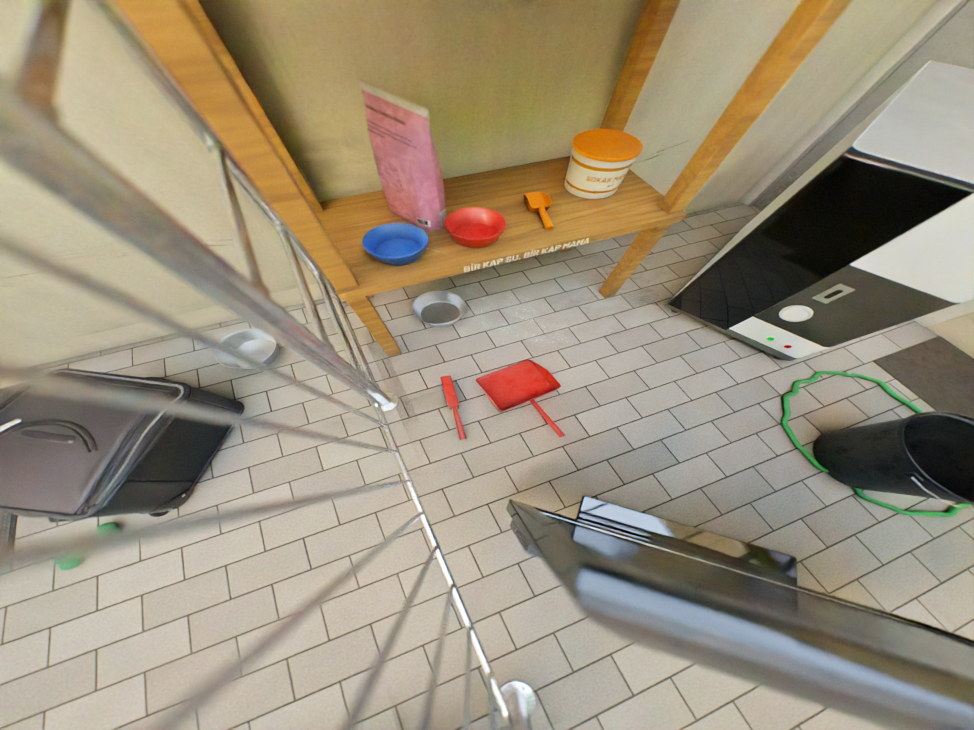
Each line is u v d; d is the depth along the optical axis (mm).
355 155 780
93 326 1006
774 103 1061
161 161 664
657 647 280
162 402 198
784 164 1367
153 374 1072
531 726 629
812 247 756
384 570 818
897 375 1117
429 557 614
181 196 739
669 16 671
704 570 544
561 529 467
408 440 980
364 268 737
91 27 481
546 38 683
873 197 637
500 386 1072
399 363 1109
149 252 265
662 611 259
